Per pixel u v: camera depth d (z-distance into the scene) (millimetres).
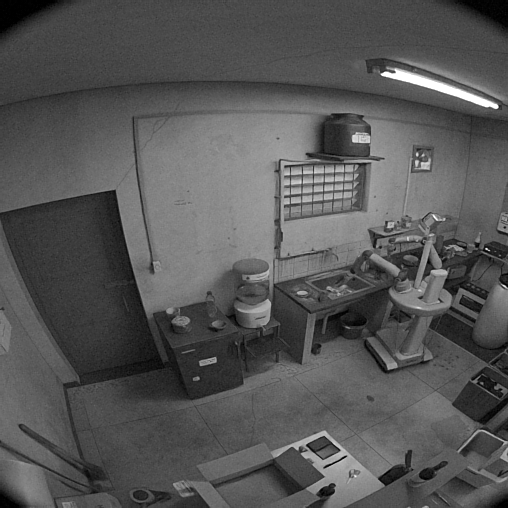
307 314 2667
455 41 616
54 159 1721
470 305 3491
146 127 1885
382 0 423
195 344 2258
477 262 3767
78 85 1376
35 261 2141
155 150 1997
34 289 2232
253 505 1056
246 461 1218
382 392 2605
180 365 2301
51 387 2168
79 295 2442
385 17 538
